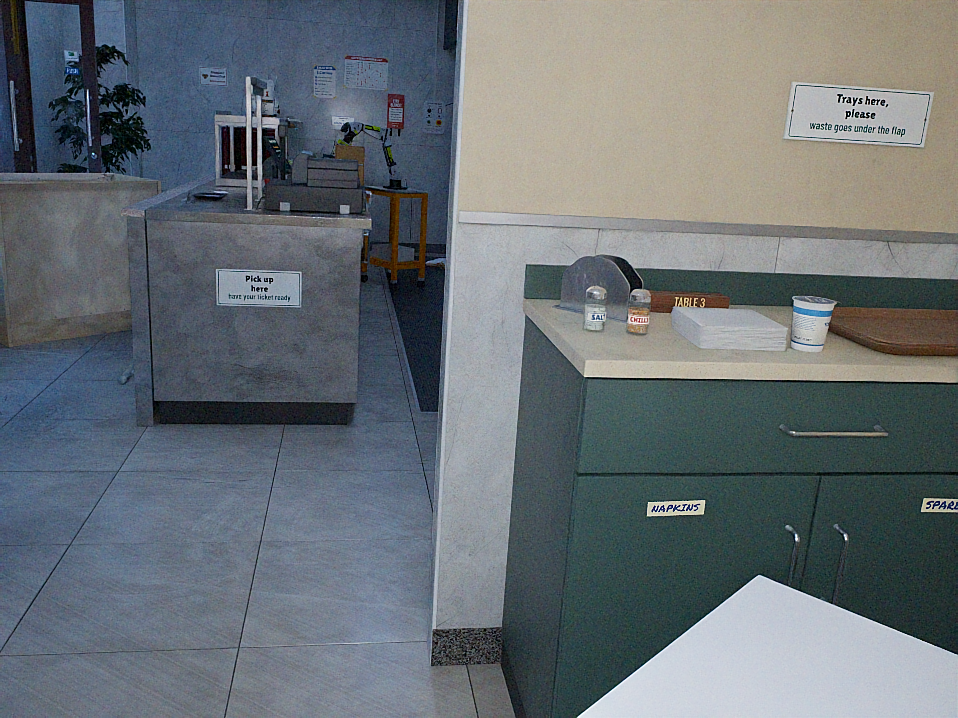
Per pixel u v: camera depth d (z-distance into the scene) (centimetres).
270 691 195.6
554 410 160.0
